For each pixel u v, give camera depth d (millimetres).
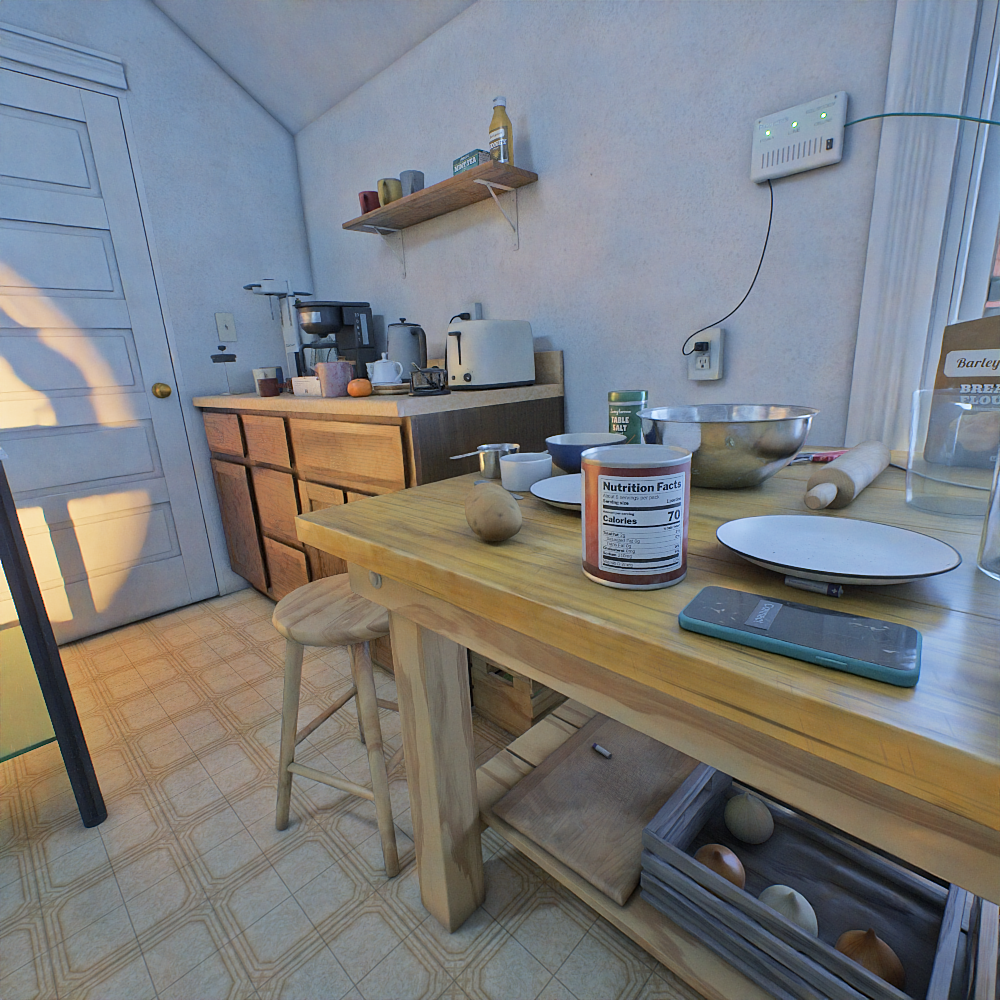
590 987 865
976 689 327
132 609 2248
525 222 1643
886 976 632
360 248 2259
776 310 1216
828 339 1158
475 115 1685
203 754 1451
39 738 1185
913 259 1022
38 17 1794
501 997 858
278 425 1759
